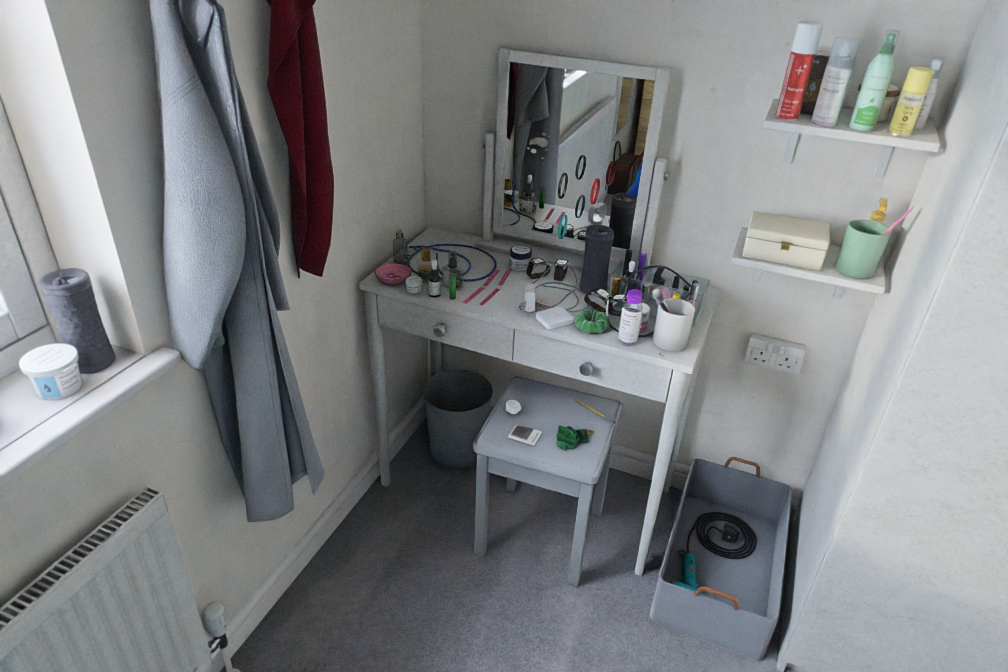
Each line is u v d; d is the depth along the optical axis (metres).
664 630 1.951
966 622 1.548
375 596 2.007
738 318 2.036
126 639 1.379
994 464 1.352
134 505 1.415
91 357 1.278
